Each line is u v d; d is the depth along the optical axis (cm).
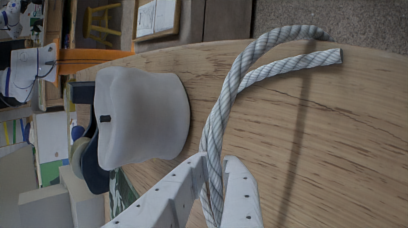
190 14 68.7
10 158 53.2
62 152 180.1
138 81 17.5
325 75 12.1
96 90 18.9
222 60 17.2
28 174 54.1
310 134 13.6
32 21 141.4
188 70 20.2
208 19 74.1
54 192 44.2
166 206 8.6
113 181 37.7
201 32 73.9
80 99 29.5
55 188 47.5
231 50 16.4
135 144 18.3
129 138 17.6
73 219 44.7
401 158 10.0
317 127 13.2
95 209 43.8
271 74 14.0
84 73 43.8
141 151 19.4
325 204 13.8
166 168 25.6
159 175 27.0
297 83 13.4
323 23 71.6
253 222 7.6
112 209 39.8
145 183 29.9
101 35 204.1
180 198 9.3
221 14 77.0
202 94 19.5
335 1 66.0
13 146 177.2
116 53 138.1
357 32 64.0
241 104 16.8
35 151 163.8
